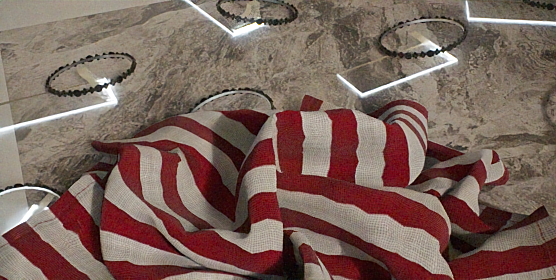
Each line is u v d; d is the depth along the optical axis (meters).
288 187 0.383
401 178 0.407
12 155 0.470
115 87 0.521
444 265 0.346
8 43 0.569
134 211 0.376
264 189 0.364
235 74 0.529
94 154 0.467
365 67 0.532
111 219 0.380
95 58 0.544
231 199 0.425
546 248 0.349
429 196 0.363
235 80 0.524
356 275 0.386
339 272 0.388
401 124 0.404
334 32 0.568
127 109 0.502
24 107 0.506
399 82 0.517
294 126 0.386
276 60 0.542
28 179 0.451
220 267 0.367
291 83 0.519
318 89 0.513
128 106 0.504
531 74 0.520
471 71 0.524
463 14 0.583
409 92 0.508
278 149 0.408
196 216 0.410
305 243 0.348
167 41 0.565
